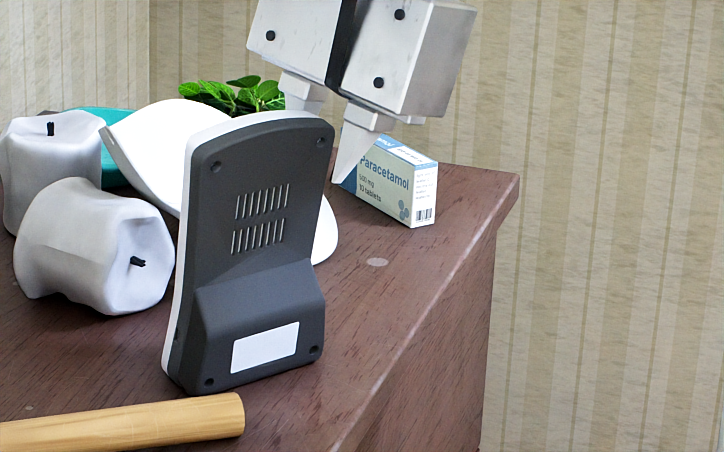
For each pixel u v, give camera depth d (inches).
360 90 34.90
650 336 61.47
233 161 34.56
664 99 57.13
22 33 51.34
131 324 40.20
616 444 63.93
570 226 60.27
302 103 36.54
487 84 58.55
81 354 38.72
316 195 36.74
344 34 34.75
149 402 36.91
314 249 43.95
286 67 36.69
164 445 34.94
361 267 43.78
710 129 57.19
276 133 34.88
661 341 61.45
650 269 60.24
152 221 39.90
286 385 37.94
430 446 47.21
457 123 59.54
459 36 34.78
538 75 57.91
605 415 63.48
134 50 59.97
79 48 55.54
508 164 59.77
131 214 39.24
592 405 63.42
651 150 58.12
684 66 56.38
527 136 59.09
